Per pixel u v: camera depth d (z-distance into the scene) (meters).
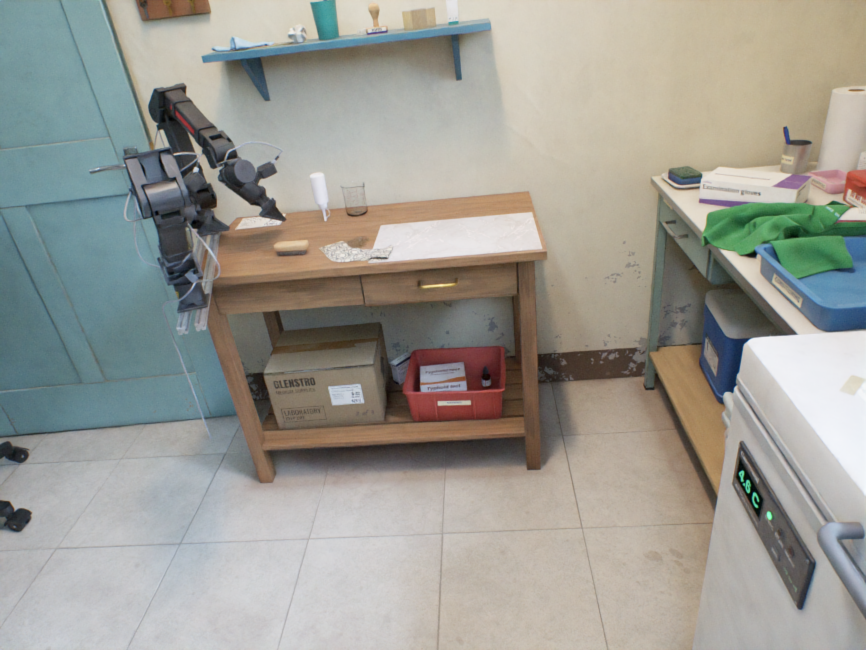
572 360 2.306
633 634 1.443
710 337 1.914
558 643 1.443
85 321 2.174
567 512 1.786
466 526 1.781
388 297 1.669
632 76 1.802
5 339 2.209
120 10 1.776
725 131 1.868
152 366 2.271
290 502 1.944
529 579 1.603
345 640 1.509
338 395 1.950
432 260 1.569
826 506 0.746
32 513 2.028
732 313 1.789
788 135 1.756
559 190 1.983
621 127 1.876
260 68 1.812
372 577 1.662
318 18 1.657
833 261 1.230
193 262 1.385
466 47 1.784
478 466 1.994
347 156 1.959
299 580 1.679
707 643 1.244
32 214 1.977
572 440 2.055
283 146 1.952
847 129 1.683
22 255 2.039
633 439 2.027
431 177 1.981
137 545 1.859
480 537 1.741
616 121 1.868
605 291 2.156
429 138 1.919
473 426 1.930
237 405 1.873
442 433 1.917
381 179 1.992
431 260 1.569
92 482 2.133
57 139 1.860
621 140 1.895
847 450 0.730
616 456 1.966
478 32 1.762
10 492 2.134
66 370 2.277
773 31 1.727
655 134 1.882
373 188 2.008
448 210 1.893
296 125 1.918
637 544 1.663
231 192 2.037
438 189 1.999
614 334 2.241
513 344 2.283
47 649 1.577
